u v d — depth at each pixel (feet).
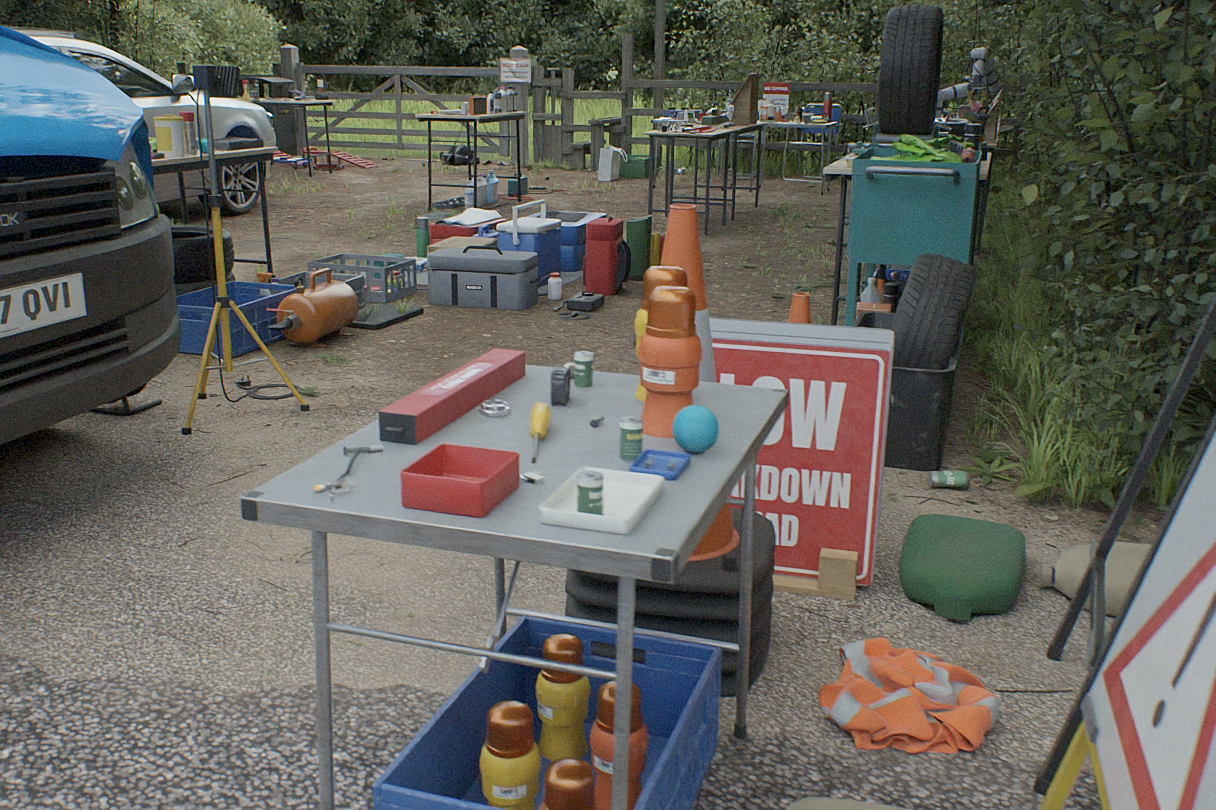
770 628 8.867
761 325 10.108
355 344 17.765
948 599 9.033
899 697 7.592
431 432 6.014
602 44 99.422
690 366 5.955
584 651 7.446
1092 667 6.660
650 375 5.967
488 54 102.125
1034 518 11.225
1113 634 6.559
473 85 100.917
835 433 9.391
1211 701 4.712
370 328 18.750
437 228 25.499
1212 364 10.989
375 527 4.965
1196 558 5.427
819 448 9.451
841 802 6.287
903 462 12.545
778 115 39.313
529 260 20.349
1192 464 6.205
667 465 5.583
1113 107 13.205
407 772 6.056
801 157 48.993
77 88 11.135
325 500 5.116
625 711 5.006
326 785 5.595
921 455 12.464
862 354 9.202
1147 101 11.793
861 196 14.804
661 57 47.259
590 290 21.766
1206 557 5.309
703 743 6.975
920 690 7.701
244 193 32.694
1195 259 14.430
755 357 9.432
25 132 9.805
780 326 10.067
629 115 47.274
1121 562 9.354
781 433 9.508
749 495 6.959
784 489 9.600
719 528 8.185
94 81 11.631
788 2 91.987
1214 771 4.462
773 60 48.594
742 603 7.201
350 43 99.132
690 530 4.837
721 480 5.419
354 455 5.561
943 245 14.645
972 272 13.095
